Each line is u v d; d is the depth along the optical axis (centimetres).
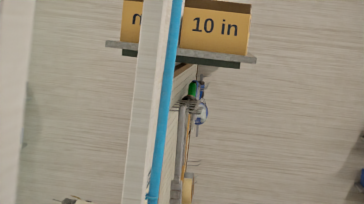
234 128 450.5
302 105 447.9
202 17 250.8
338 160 448.5
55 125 72.7
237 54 250.5
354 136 447.4
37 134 65.9
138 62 133.9
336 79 446.2
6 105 48.5
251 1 446.2
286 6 445.4
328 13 444.4
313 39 445.6
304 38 445.8
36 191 68.0
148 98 147.9
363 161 447.9
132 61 125.4
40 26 62.6
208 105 450.5
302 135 448.8
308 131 448.5
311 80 446.9
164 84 194.2
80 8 78.0
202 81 407.7
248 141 450.5
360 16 443.6
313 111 447.8
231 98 449.6
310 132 448.5
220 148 451.5
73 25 75.6
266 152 450.3
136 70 132.3
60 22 69.7
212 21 250.6
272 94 448.4
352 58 445.1
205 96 450.3
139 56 134.3
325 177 449.4
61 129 75.7
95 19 87.3
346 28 444.4
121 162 126.5
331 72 446.1
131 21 118.3
